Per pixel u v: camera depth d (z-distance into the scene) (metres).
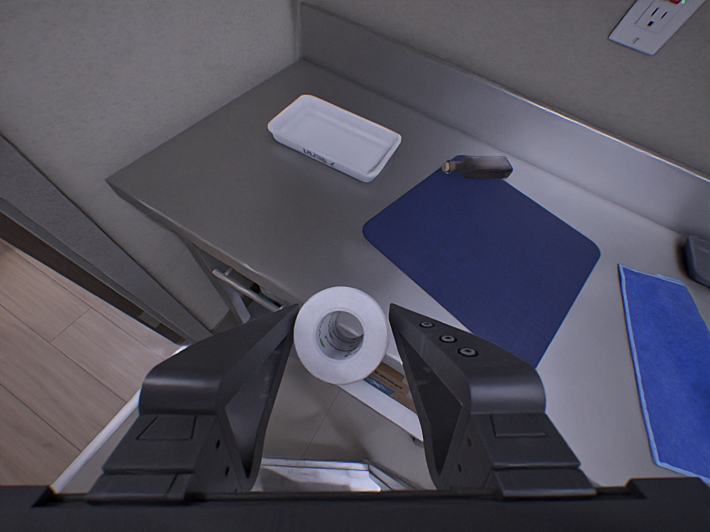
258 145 0.498
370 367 0.122
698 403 0.364
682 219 0.515
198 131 0.496
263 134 0.514
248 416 0.098
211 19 0.470
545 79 0.492
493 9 0.461
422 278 0.407
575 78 0.472
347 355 0.132
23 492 0.054
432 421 0.097
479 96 0.537
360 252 0.417
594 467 0.317
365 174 0.458
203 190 0.434
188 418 0.067
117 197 0.485
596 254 0.477
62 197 0.403
